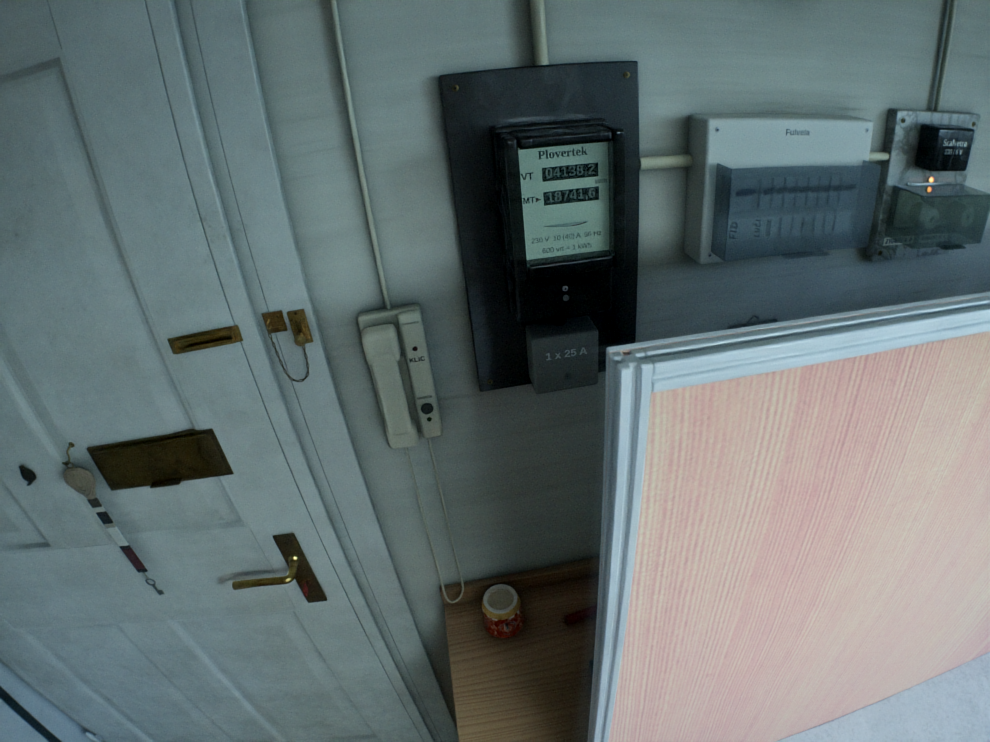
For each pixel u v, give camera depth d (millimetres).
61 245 604
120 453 779
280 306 725
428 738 1475
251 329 718
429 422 848
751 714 686
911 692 816
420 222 717
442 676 1335
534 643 1033
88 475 763
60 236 598
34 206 570
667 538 410
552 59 630
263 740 1376
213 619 1048
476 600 1135
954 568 567
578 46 625
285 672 1182
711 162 673
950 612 652
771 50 652
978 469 453
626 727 619
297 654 1144
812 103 699
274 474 854
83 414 740
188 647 1081
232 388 760
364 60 596
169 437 782
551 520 1064
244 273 691
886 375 356
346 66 596
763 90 682
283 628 1084
